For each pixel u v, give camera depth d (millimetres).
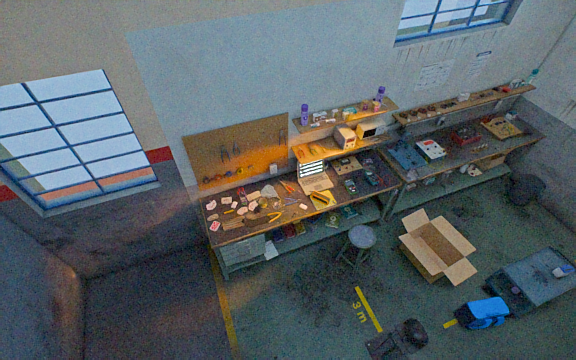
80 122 2184
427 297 3307
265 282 3413
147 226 3142
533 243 3755
